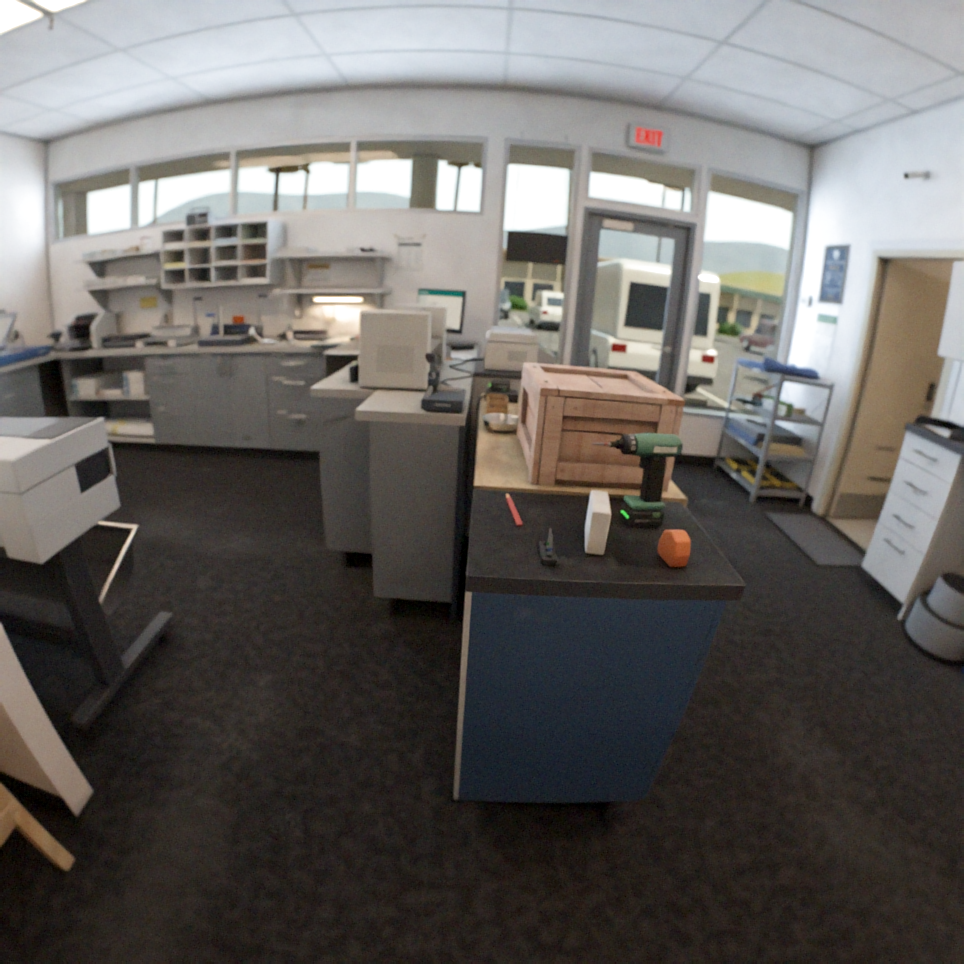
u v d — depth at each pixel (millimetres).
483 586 940
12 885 763
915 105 1946
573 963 860
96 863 910
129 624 1852
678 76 2570
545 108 3252
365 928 922
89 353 3429
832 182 3030
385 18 2139
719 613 961
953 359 1979
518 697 1052
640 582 935
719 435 4235
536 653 1001
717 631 2110
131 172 3401
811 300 3512
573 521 1171
